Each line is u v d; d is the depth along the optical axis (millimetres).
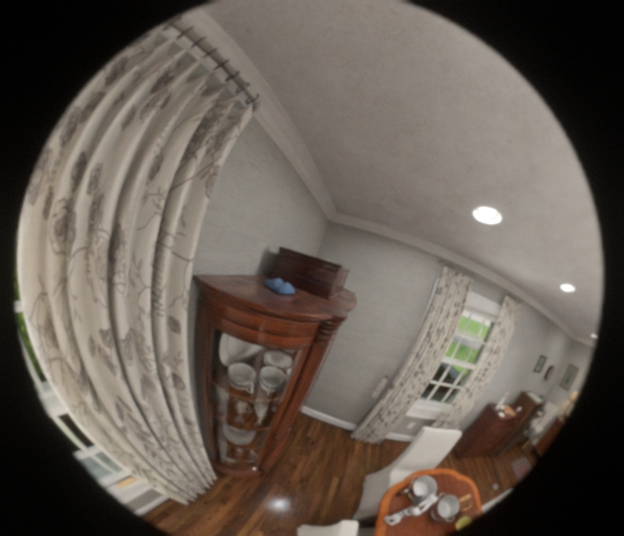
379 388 1481
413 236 1350
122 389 141
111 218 118
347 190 1003
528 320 824
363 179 794
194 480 288
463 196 498
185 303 309
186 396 343
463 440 879
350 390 1600
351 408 1591
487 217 521
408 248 1424
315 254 1604
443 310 1194
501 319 948
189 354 504
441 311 1213
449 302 1188
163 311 253
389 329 1487
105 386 114
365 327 1561
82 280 98
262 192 629
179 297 302
